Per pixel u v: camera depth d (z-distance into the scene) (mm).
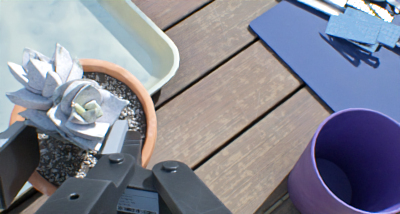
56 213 81
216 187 332
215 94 371
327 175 334
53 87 130
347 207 227
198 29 404
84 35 397
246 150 347
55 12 410
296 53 388
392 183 266
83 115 125
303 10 411
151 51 387
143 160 175
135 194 113
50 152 178
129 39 395
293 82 377
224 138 352
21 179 142
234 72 381
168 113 362
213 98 369
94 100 128
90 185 93
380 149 277
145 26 383
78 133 125
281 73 381
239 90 373
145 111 186
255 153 346
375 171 291
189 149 347
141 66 382
